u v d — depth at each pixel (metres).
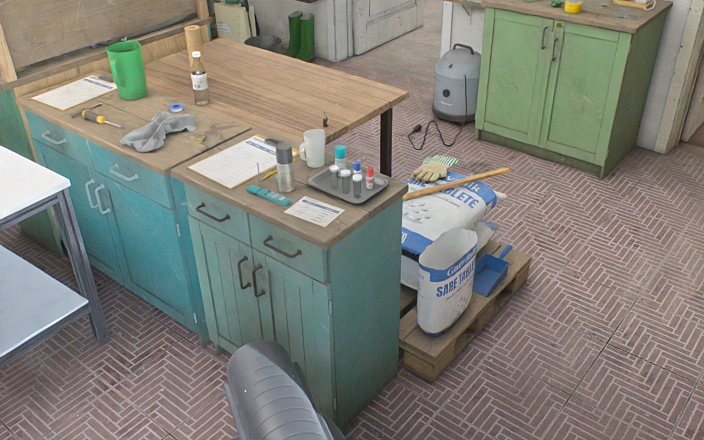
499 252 3.000
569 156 3.906
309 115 2.696
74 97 2.754
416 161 4.014
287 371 1.991
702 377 2.554
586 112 3.665
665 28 3.731
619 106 3.572
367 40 5.557
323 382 2.232
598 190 3.700
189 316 2.642
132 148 2.375
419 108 4.647
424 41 5.803
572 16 3.458
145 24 3.234
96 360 2.686
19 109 2.858
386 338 2.407
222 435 2.369
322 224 1.931
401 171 3.916
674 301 2.920
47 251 3.314
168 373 2.620
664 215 3.482
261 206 2.021
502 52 3.830
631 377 2.560
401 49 5.646
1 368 2.658
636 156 4.016
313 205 2.018
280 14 5.586
